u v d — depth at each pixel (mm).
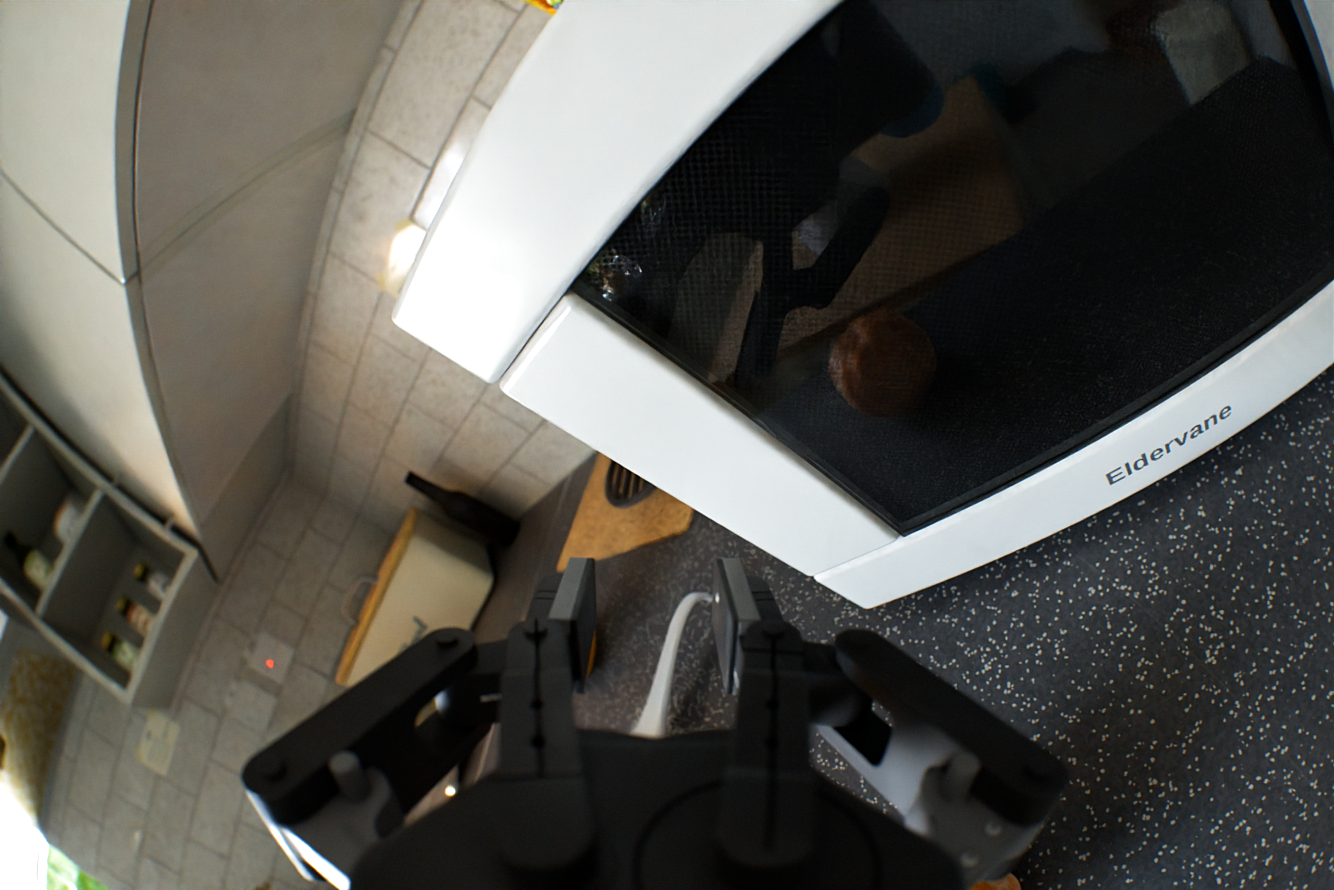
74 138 124
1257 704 84
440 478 940
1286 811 51
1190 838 80
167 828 506
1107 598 160
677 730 331
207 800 608
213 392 479
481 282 135
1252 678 91
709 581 397
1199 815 82
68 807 339
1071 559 183
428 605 833
